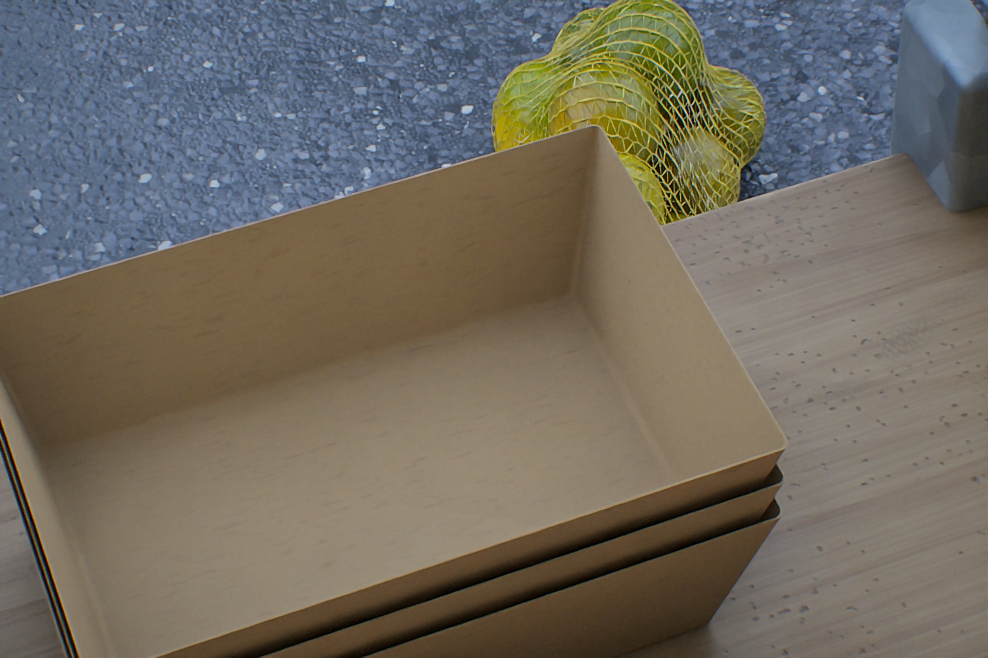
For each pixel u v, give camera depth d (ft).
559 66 6.294
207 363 2.345
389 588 2.063
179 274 2.309
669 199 6.016
